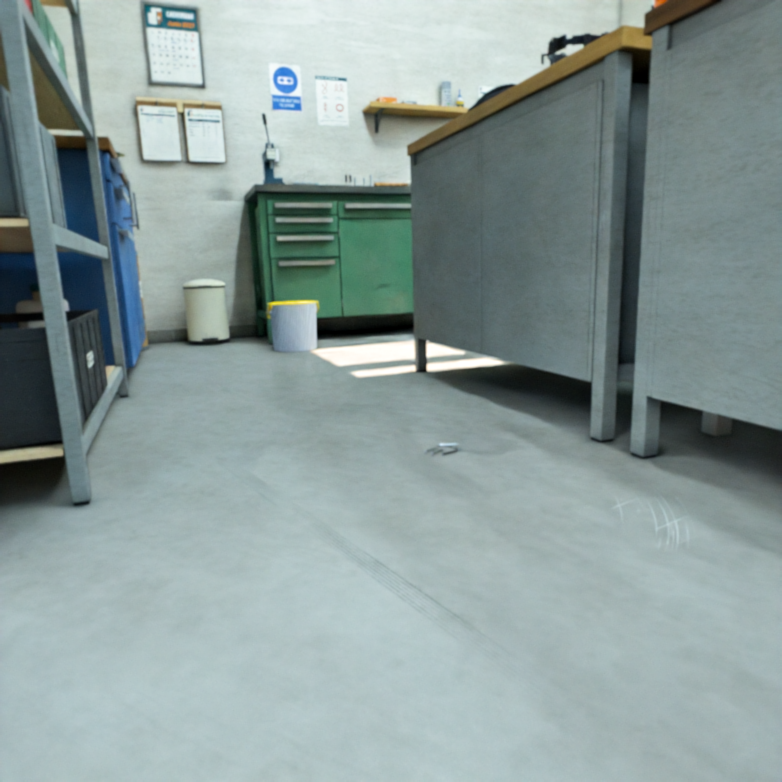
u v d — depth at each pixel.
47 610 0.759
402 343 3.364
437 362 2.650
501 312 1.747
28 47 1.221
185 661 0.651
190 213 3.710
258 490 1.156
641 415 1.254
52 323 1.036
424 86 4.074
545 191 1.488
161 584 0.815
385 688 0.599
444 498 1.087
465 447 1.390
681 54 1.068
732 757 0.503
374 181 4.074
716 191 1.028
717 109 1.010
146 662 0.651
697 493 1.073
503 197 1.674
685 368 1.130
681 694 0.578
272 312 3.149
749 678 0.597
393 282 3.671
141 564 0.873
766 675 0.600
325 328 4.135
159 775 0.503
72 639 0.697
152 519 1.034
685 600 0.737
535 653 0.646
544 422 1.588
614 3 4.456
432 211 2.128
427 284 2.235
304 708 0.575
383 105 3.826
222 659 0.652
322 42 3.795
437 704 0.575
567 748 0.518
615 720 0.548
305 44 3.762
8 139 1.004
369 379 2.290
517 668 0.622
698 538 0.900
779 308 0.942
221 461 1.343
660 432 1.462
